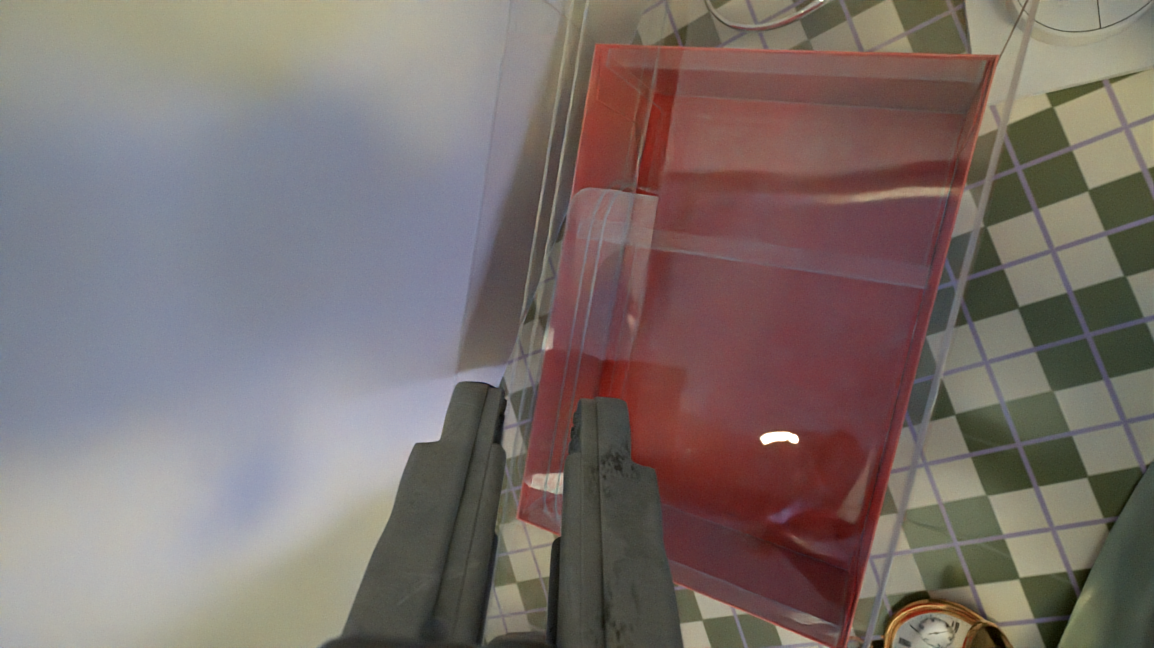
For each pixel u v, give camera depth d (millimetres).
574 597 90
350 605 356
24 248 148
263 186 193
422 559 91
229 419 222
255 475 246
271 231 202
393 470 329
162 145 163
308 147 200
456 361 333
